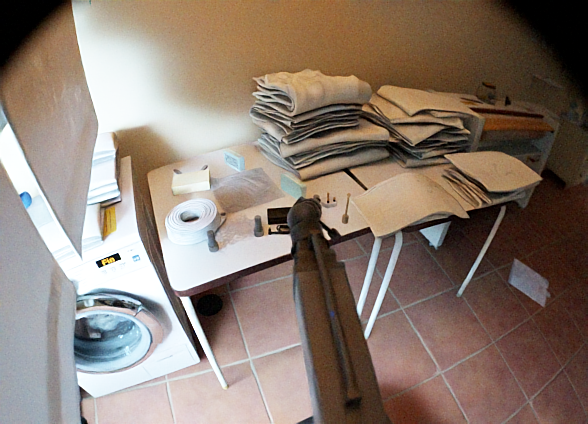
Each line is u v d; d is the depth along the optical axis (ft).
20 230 1.248
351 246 6.435
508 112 4.772
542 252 6.415
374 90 4.660
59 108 1.687
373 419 1.305
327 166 3.685
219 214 3.150
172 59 3.097
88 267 2.575
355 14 3.449
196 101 3.692
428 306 5.450
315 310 1.699
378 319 5.304
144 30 2.626
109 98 3.068
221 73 3.537
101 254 2.540
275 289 5.740
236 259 2.884
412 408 4.249
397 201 3.180
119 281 2.958
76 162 2.070
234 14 2.944
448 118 3.692
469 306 5.426
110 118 3.271
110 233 2.629
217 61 3.381
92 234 2.432
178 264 2.853
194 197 3.528
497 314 5.266
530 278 5.825
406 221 3.087
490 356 4.702
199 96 3.656
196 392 4.475
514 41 4.538
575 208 8.040
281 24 3.279
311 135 3.573
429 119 3.569
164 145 3.949
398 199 3.188
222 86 3.688
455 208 3.307
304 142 3.414
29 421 0.971
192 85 3.494
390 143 4.202
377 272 5.986
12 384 0.942
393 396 4.407
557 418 3.699
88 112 2.328
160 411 4.239
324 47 3.767
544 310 5.252
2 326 0.974
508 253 6.359
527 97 6.237
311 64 3.925
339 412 1.336
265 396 4.461
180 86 3.429
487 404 4.139
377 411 1.330
